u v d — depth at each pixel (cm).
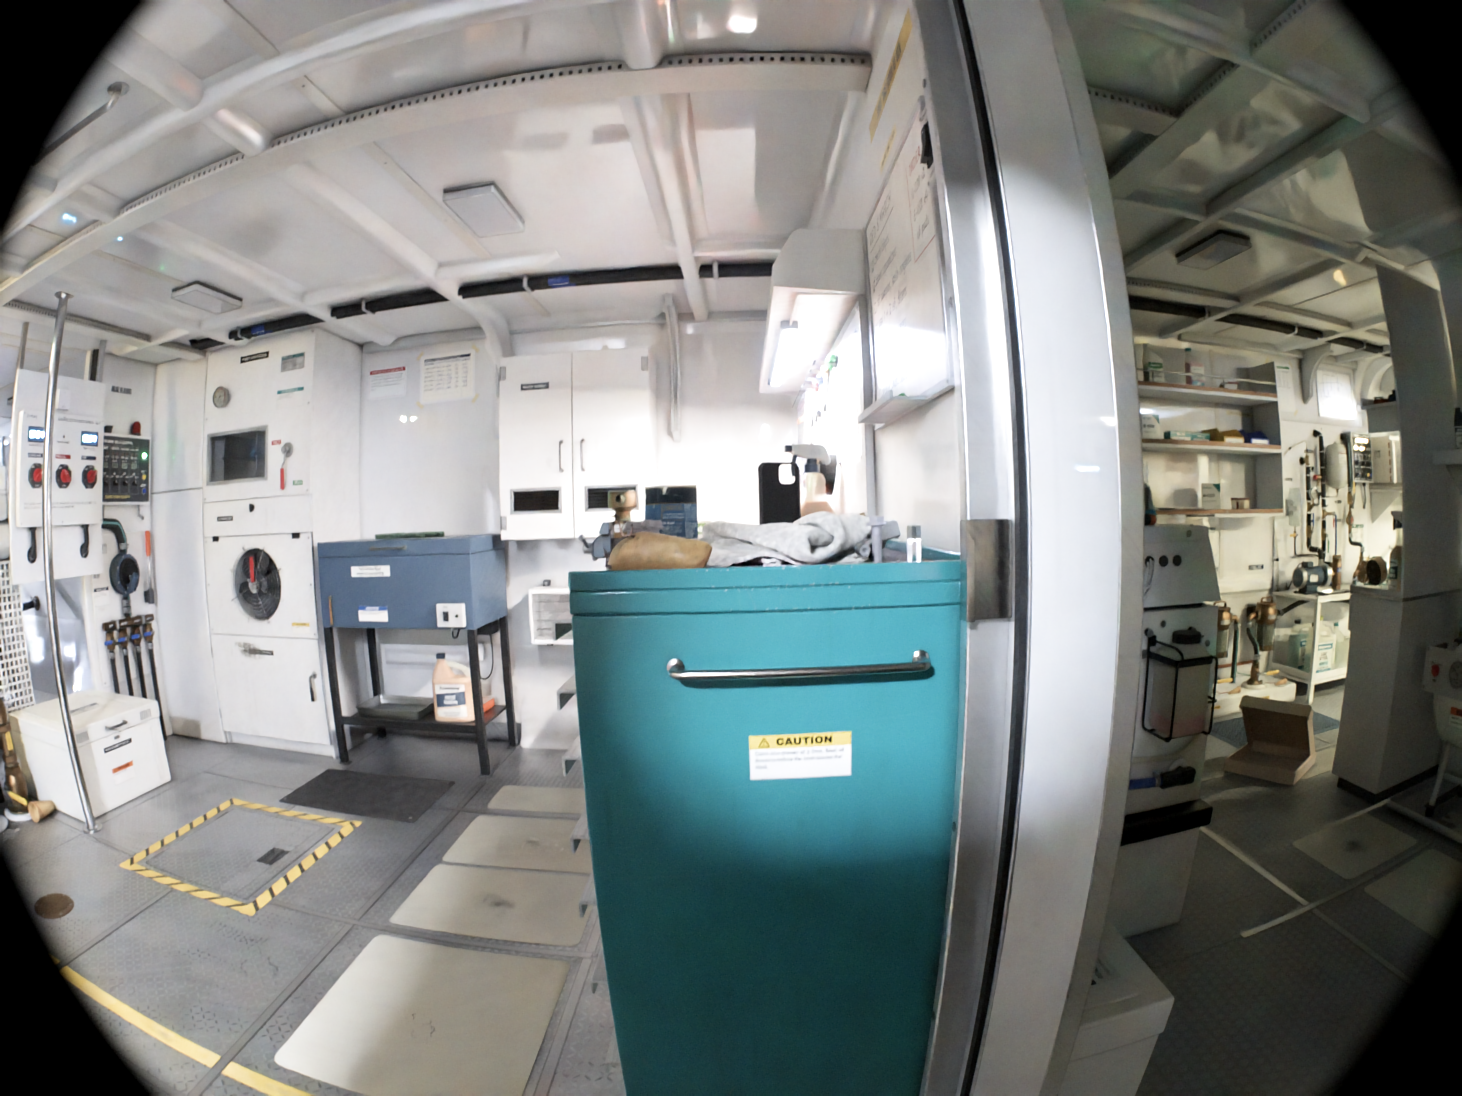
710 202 205.6
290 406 289.0
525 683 343.9
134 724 214.8
